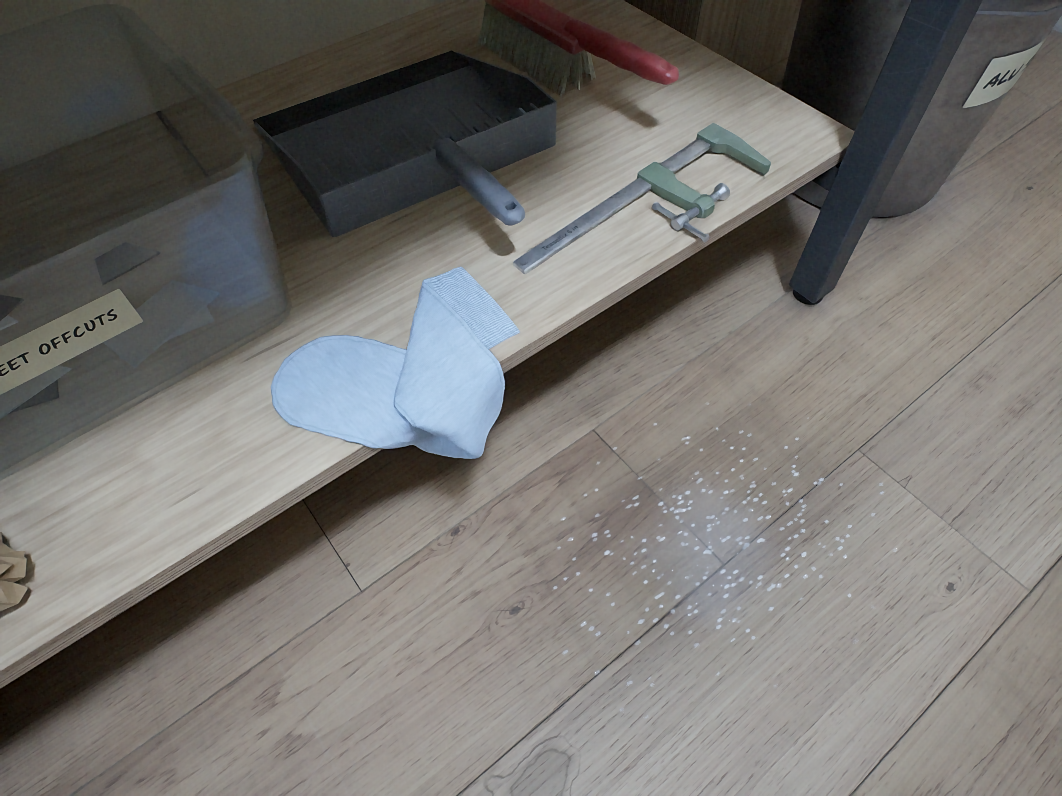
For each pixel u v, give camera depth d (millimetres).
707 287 843
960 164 970
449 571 642
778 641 601
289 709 577
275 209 639
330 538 664
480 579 637
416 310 546
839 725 562
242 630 615
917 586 627
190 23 731
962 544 649
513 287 577
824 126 697
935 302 823
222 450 491
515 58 766
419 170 614
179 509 465
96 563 444
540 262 589
